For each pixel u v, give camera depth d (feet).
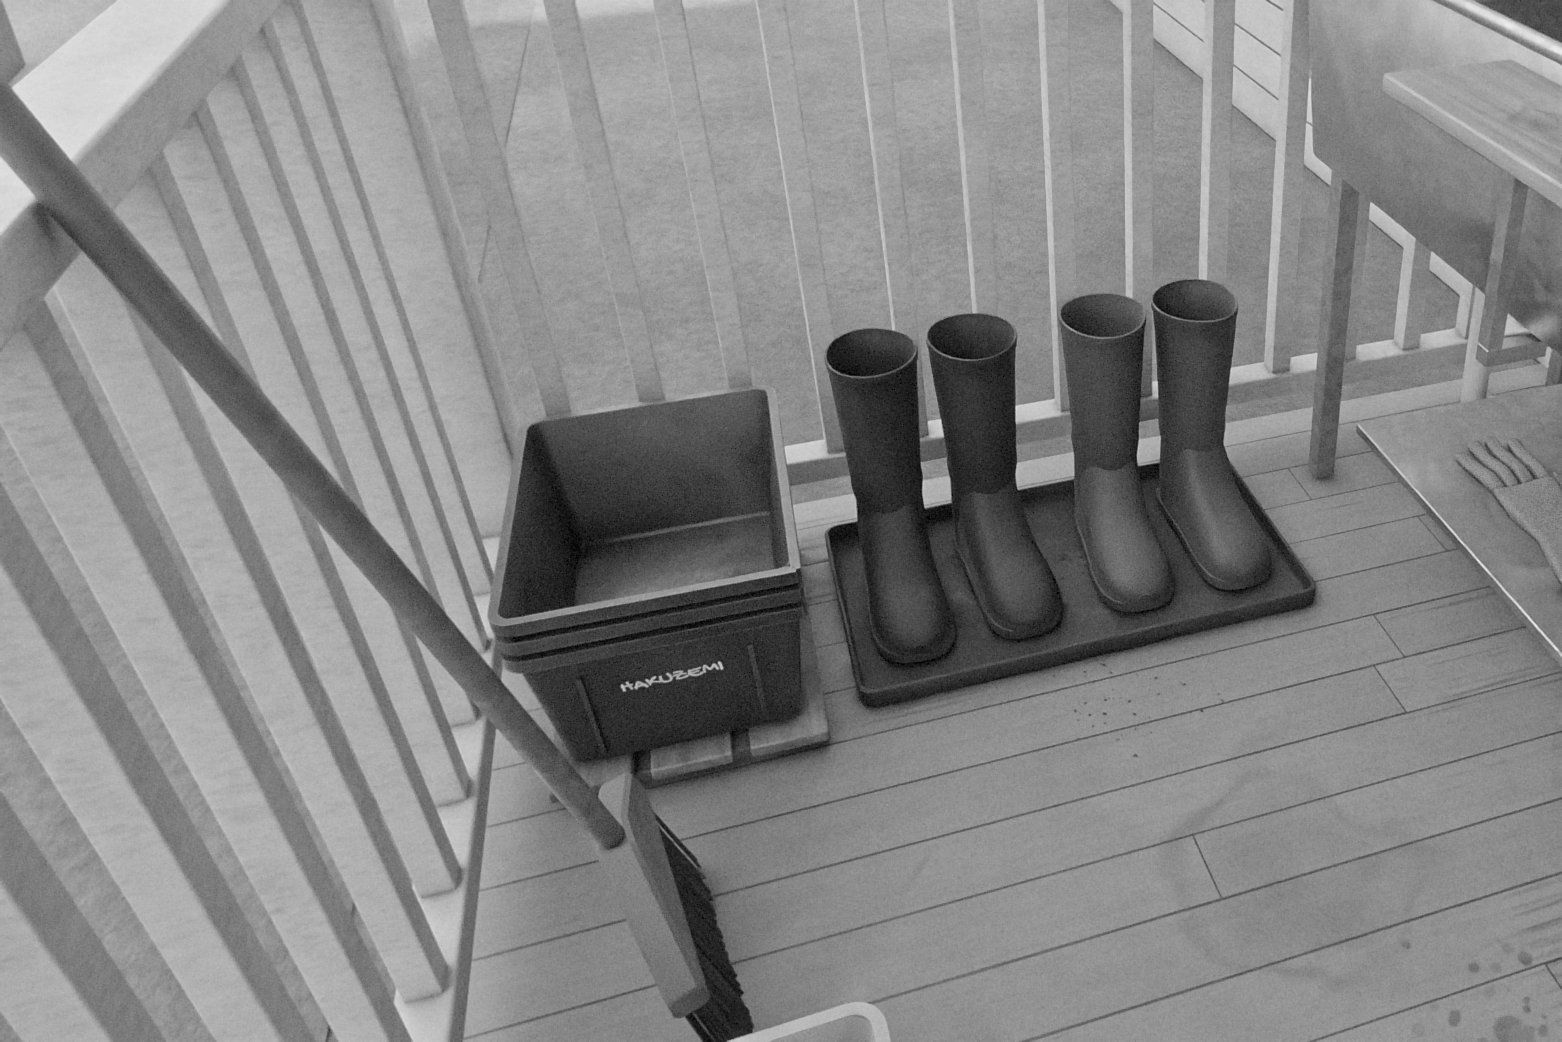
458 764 4.372
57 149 2.161
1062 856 4.730
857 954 4.390
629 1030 4.158
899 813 4.895
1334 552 6.223
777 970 4.339
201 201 3.248
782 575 4.664
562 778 3.478
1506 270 4.330
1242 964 4.360
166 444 2.779
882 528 5.722
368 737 3.728
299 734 3.226
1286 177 6.234
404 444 4.501
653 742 4.983
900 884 4.627
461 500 5.075
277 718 3.185
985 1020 4.188
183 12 3.161
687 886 4.311
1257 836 4.807
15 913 1.945
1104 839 4.795
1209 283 6.049
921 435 6.287
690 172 5.304
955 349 5.821
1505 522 5.476
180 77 2.885
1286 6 5.867
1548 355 7.658
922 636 5.487
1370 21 5.096
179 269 2.963
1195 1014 4.207
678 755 4.985
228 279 3.357
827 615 5.837
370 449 4.085
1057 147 5.773
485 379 5.325
